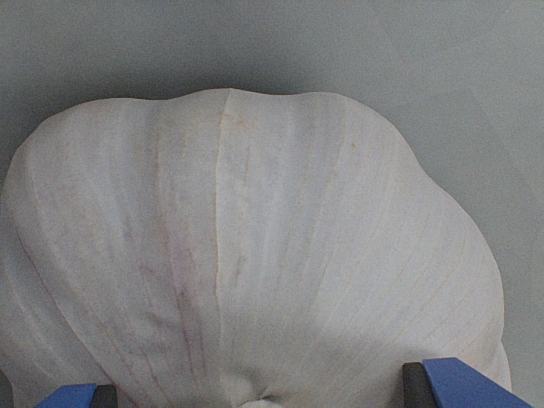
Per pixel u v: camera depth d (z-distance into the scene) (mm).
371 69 169
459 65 169
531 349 184
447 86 170
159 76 168
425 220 141
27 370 140
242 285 132
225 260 132
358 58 168
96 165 140
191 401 134
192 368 134
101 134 143
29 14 164
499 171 175
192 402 135
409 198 139
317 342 133
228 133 138
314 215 134
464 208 176
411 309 136
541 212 177
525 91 171
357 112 143
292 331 133
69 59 166
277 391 134
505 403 118
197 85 168
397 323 135
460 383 125
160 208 134
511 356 185
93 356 136
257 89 169
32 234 140
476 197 176
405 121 172
